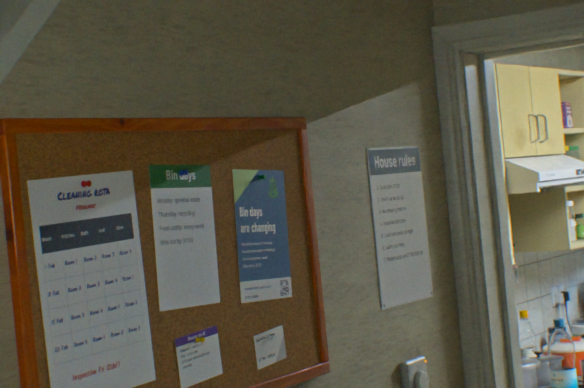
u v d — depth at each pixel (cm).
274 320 207.3
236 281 199.2
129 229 178.4
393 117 250.5
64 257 166.8
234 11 206.8
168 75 190.7
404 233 249.9
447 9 267.9
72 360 166.5
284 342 209.1
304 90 223.1
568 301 572.0
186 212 189.7
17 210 159.6
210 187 195.3
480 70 272.5
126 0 183.8
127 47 183.1
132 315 177.4
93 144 173.6
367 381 233.4
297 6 223.4
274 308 207.6
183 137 190.7
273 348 206.3
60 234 166.5
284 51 218.6
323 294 222.9
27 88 165.3
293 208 214.9
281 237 210.9
